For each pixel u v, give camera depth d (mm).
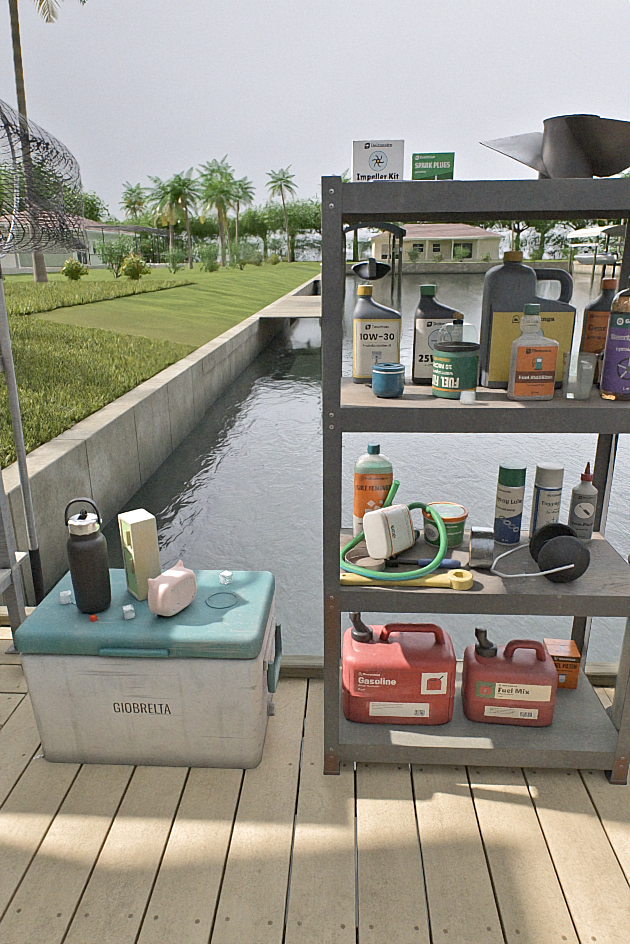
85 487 5027
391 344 1473
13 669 1977
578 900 1253
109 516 5539
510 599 1389
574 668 1700
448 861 1337
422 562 1503
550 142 1239
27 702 1829
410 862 1335
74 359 7631
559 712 1633
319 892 1274
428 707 1565
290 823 1430
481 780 1542
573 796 1494
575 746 1520
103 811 1466
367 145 1377
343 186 1148
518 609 1396
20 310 10504
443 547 1486
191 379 8403
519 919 1219
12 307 10319
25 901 1263
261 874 1313
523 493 1587
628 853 1350
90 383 6643
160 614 1520
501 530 1615
